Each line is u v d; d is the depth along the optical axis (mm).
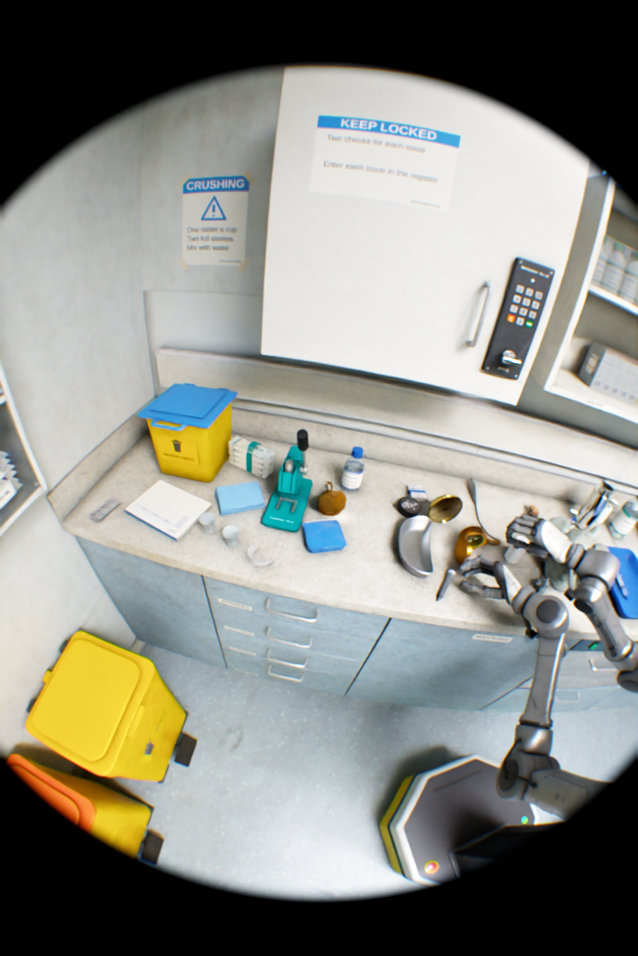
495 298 587
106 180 619
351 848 863
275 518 928
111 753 632
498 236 511
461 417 1030
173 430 913
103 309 824
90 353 829
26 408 652
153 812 873
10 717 608
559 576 811
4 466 539
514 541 774
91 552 934
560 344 661
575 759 1087
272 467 1085
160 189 759
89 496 921
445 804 839
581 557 639
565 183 405
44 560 787
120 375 992
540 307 564
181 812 900
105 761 611
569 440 991
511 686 1031
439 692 1124
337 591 791
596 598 568
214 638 1123
